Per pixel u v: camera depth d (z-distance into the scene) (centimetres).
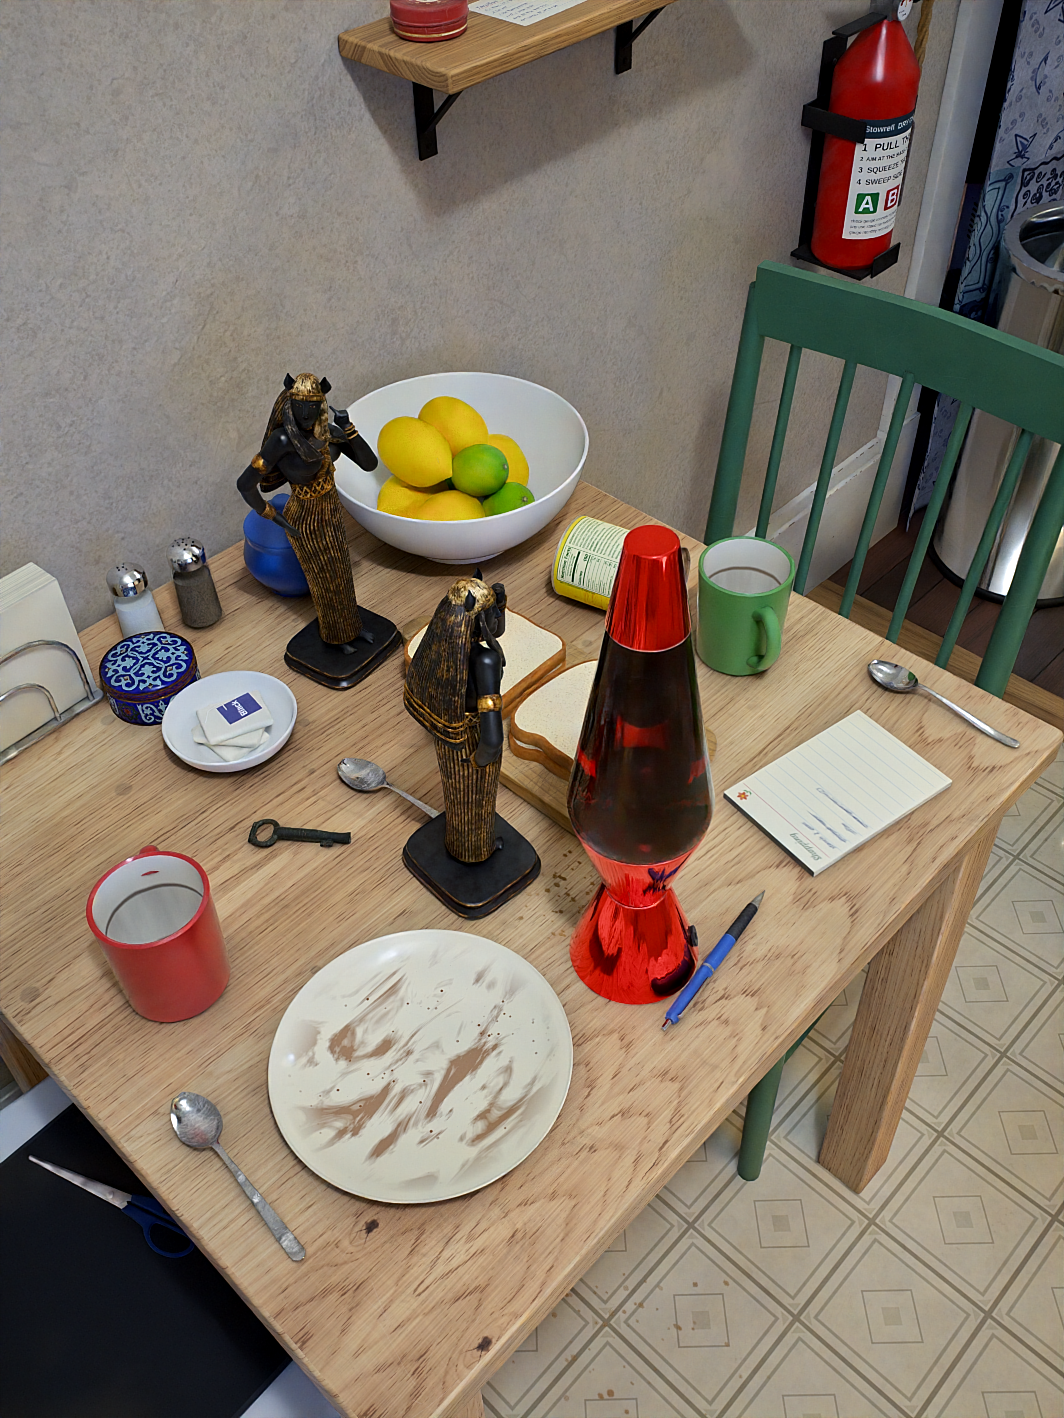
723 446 153.8
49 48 95.3
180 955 86.0
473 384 132.2
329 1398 75.2
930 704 110.6
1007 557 226.2
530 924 96.0
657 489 184.9
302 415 98.2
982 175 294.5
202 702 111.5
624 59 137.8
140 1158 84.2
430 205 128.6
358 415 128.9
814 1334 146.9
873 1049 138.6
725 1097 85.9
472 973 91.9
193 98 105.2
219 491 126.5
